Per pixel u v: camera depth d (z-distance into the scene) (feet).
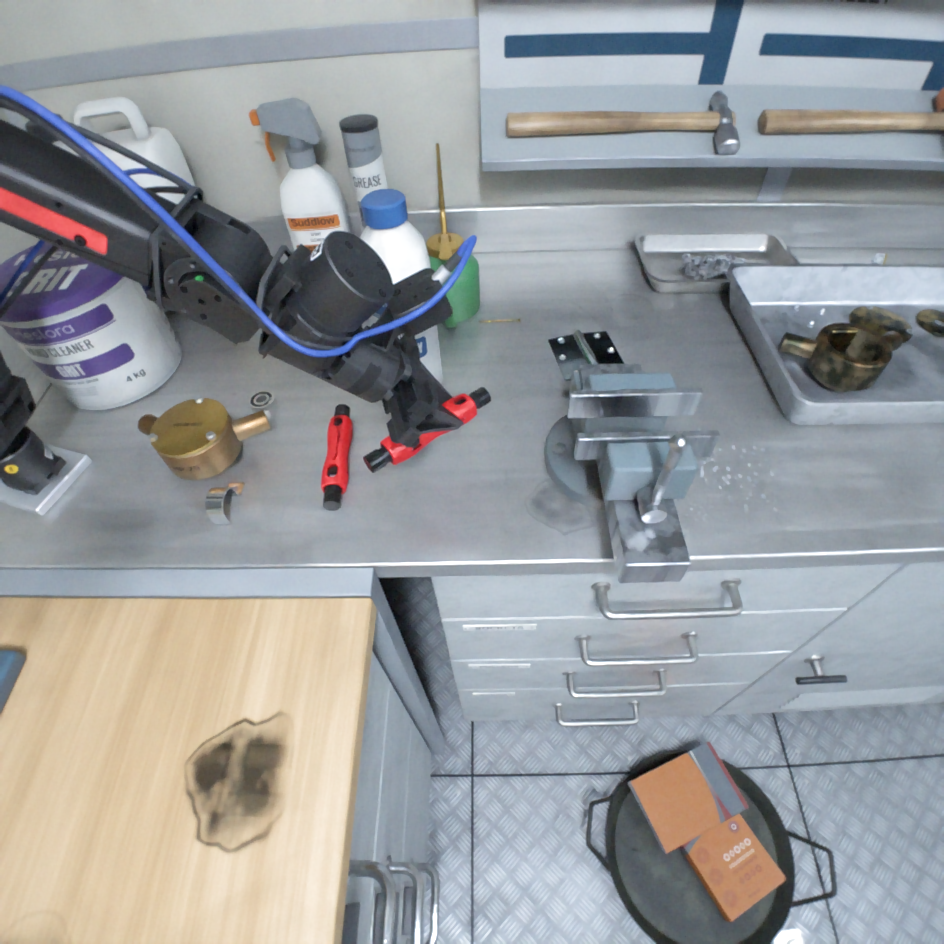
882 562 1.775
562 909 3.391
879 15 2.055
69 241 1.131
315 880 1.234
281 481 2.013
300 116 2.226
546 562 1.761
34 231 1.112
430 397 1.514
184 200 1.176
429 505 1.917
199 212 1.213
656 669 2.945
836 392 2.191
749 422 2.107
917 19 2.054
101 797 1.354
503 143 2.290
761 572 2.001
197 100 2.389
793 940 3.194
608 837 3.569
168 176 1.180
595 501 1.848
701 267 2.760
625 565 1.436
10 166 1.014
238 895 1.216
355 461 2.060
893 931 3.179
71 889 1.221
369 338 1.466
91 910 1.194
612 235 2.893
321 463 2.061
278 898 1.212
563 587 2.092
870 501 1.848
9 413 1.735
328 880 1.234
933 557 1.752
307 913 1.192
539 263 2.897
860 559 1.755
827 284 2.510
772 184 2.690
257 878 1.238
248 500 1.963
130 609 1.701
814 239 2.884
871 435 2.040
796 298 2.561
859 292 2.531
